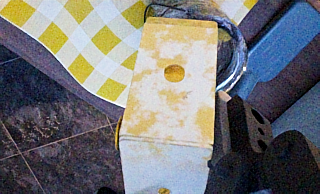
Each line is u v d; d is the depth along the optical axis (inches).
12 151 68.38
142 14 18.78
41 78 62.41
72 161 71.02
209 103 5.02
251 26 19.83
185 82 5.25
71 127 67.52
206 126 4.78
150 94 5.12
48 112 65.54
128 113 4.92
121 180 74.60
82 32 18.85
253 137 4.78
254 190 4.06
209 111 4.93
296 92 22.12
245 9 19.28
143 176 5.26
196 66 5.44
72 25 18.62
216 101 5.54
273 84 21.67
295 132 3.80
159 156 4.85
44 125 66.65
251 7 19.26
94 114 66.84
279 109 22.55
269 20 19.79
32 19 18.22
